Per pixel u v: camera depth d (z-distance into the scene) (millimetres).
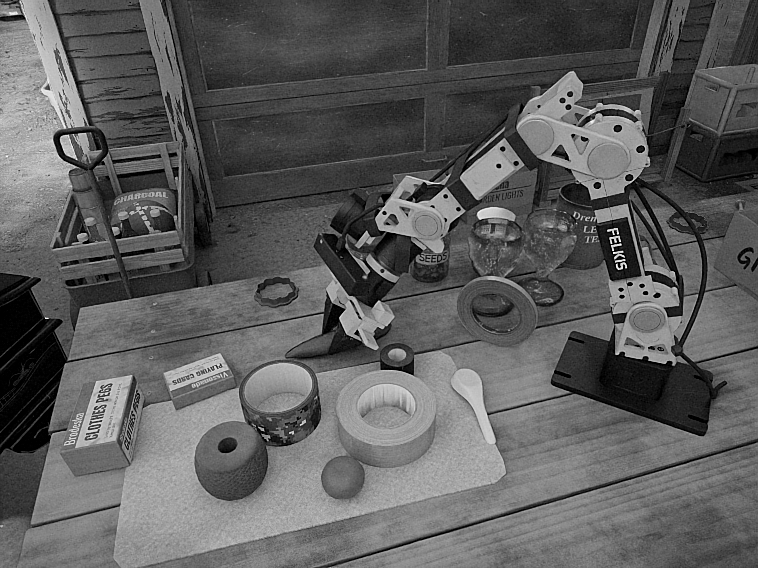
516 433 766
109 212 2511
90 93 2417
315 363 885
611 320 956
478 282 857
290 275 1083
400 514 672
